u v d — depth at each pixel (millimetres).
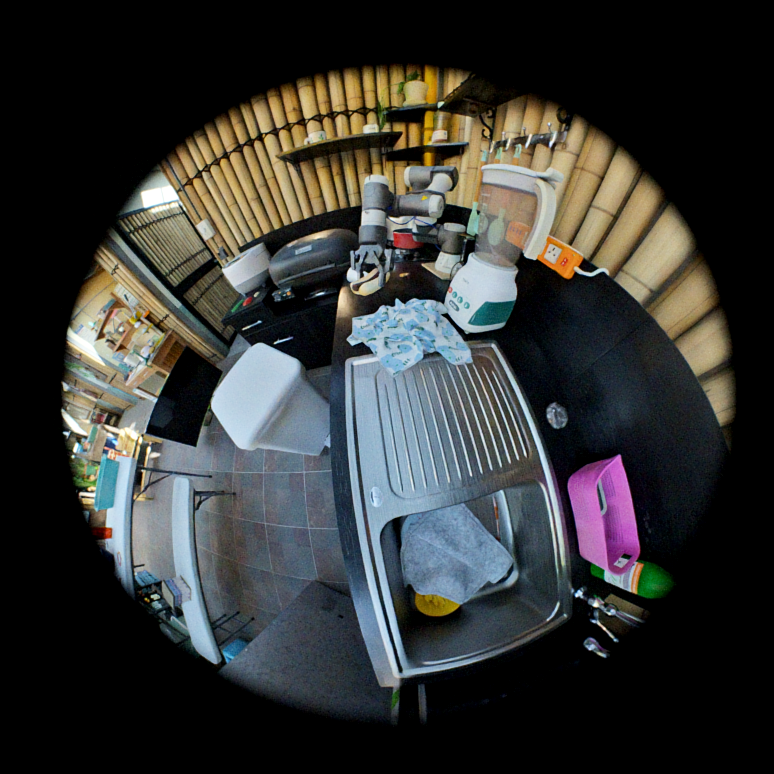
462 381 374
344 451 308
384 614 156
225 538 683
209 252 996
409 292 540
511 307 357
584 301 220
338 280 836
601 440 229
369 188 214
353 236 626
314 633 267
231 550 645
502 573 256
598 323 203
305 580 624
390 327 417
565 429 296
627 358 156
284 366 579
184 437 866
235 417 487
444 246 514
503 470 280
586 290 204
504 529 342
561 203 158
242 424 474
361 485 279
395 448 313
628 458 156
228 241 574
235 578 531
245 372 586
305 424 771
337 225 760
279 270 593
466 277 336
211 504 797
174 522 371
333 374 390
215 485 880
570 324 278
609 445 207
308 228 723
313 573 656
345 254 631
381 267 358
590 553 130
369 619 150
